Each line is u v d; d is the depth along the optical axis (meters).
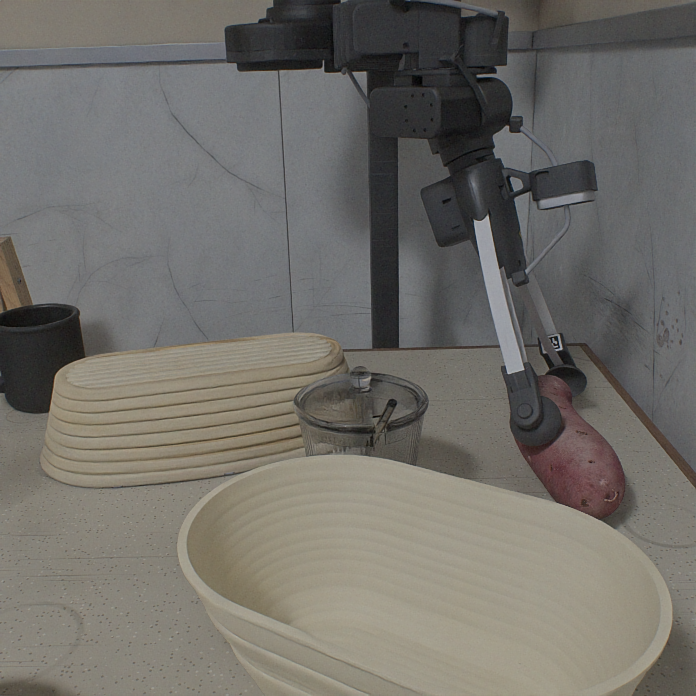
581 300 0.997
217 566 0.436
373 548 0.479
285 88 1.222
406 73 0.611
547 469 0.581
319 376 0.682
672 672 0.433
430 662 0.440
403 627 0.464
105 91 1.227
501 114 0.625
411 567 0.466
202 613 0.493
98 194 1.283
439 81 0.590
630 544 0.388
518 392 0.585
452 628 0.451
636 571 0.377
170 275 1.329
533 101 1.225
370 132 1.018
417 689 0.304
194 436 0.646
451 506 0.455
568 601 0.415
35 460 0.695
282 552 0.476
